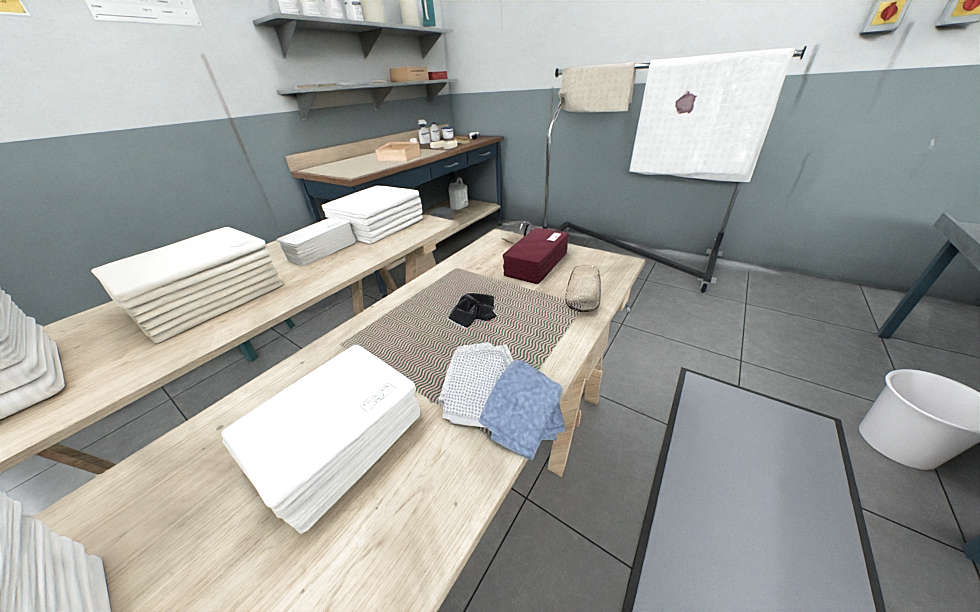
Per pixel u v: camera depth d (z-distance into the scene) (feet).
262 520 1.601
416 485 1.694
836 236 7.034
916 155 5.917
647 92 6.615
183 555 1.499
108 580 1.437
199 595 1.373
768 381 5.169
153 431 5.123
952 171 5.776
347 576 1.395
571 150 9.358
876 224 6.610
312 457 1.535
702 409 4.789
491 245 4.104
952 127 5.562
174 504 1.693
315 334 6.925
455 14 9.412
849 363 5.364
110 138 5.204
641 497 3.885
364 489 1.694
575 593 3.205
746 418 4.624
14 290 4.856
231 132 6.416
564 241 3.584
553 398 1.976
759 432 4.437
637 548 3.465
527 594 3.222
